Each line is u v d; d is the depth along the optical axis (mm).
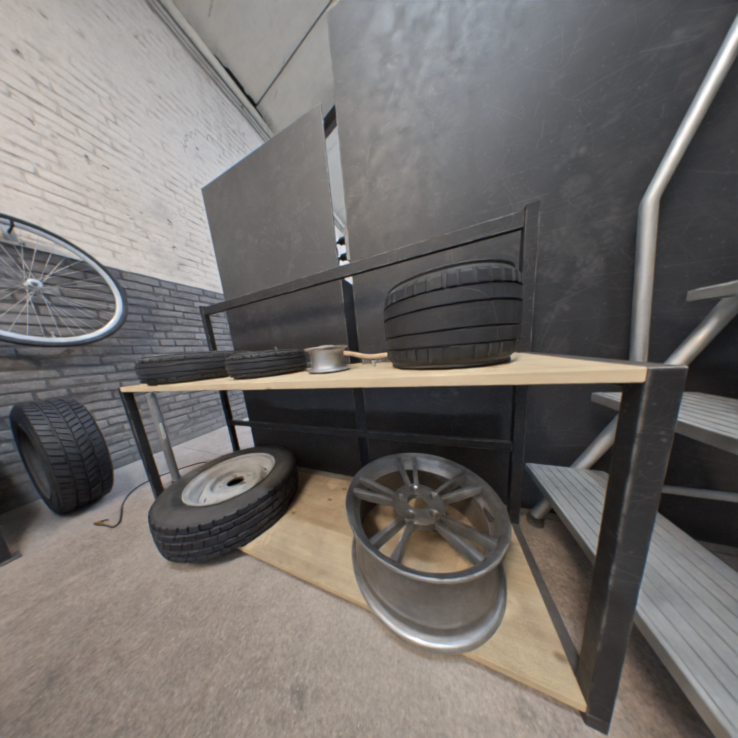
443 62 567
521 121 533
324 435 1035
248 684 395
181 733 349
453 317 307
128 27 1457
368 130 673
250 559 644
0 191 1012
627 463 237
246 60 2110
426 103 600
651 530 238
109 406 1333
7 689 419
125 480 1200
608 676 291
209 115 1977
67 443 846
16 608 570
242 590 559
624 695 343
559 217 543
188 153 1798
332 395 961
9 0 1044
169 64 1682
